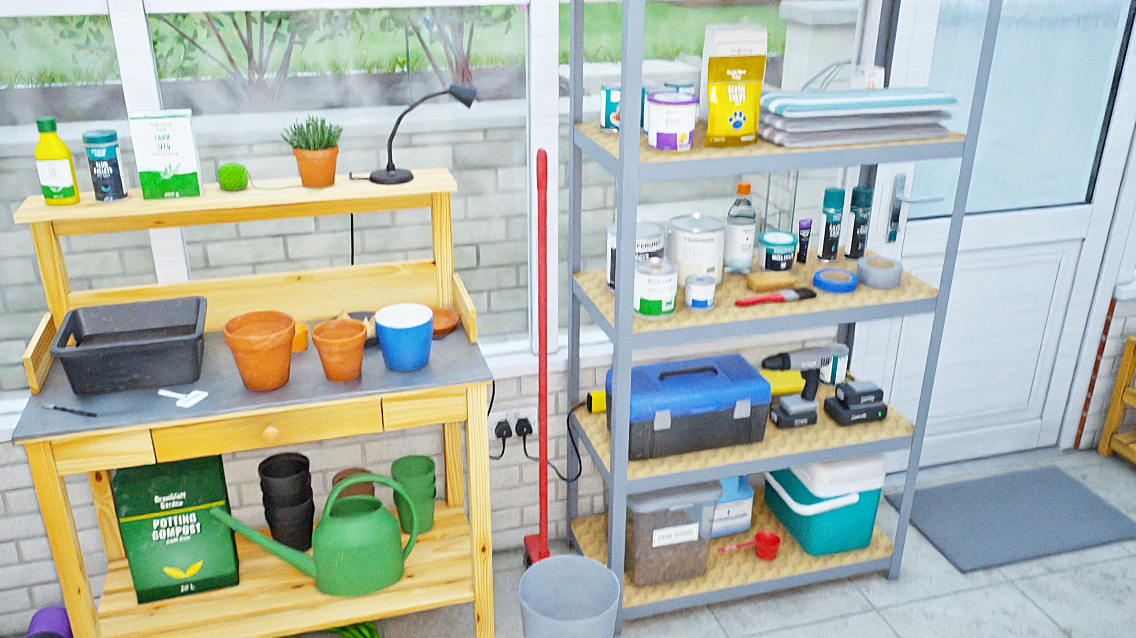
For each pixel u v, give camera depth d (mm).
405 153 3925
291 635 2589
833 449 2559
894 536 3009
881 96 2258
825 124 2209
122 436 1982
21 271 3693
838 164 2219
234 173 2167
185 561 2345
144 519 2268
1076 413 3424
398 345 2110
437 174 2335
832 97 2242
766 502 3001
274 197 2159
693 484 2602
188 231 3808
